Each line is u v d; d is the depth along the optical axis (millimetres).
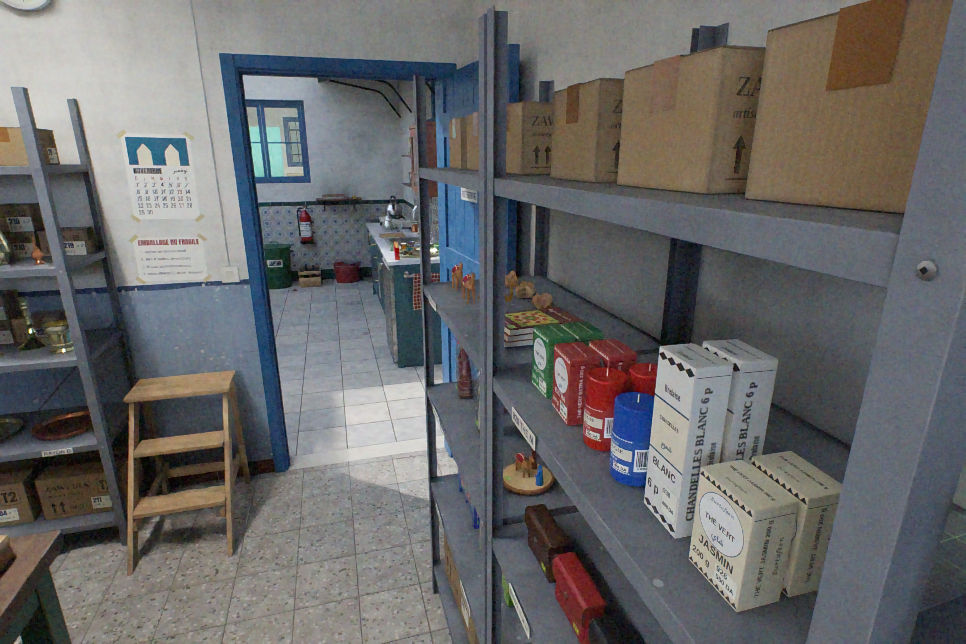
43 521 2424
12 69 2229
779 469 543
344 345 5072
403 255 4415
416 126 1668
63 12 2221
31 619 1300
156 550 2445
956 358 261
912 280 271
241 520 2645
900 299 278
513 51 1844
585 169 793
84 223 2454
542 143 1080
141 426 2773
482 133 983
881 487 296
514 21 2041
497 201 993
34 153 1963
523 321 1252
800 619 507
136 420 2489
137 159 2438
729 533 515
